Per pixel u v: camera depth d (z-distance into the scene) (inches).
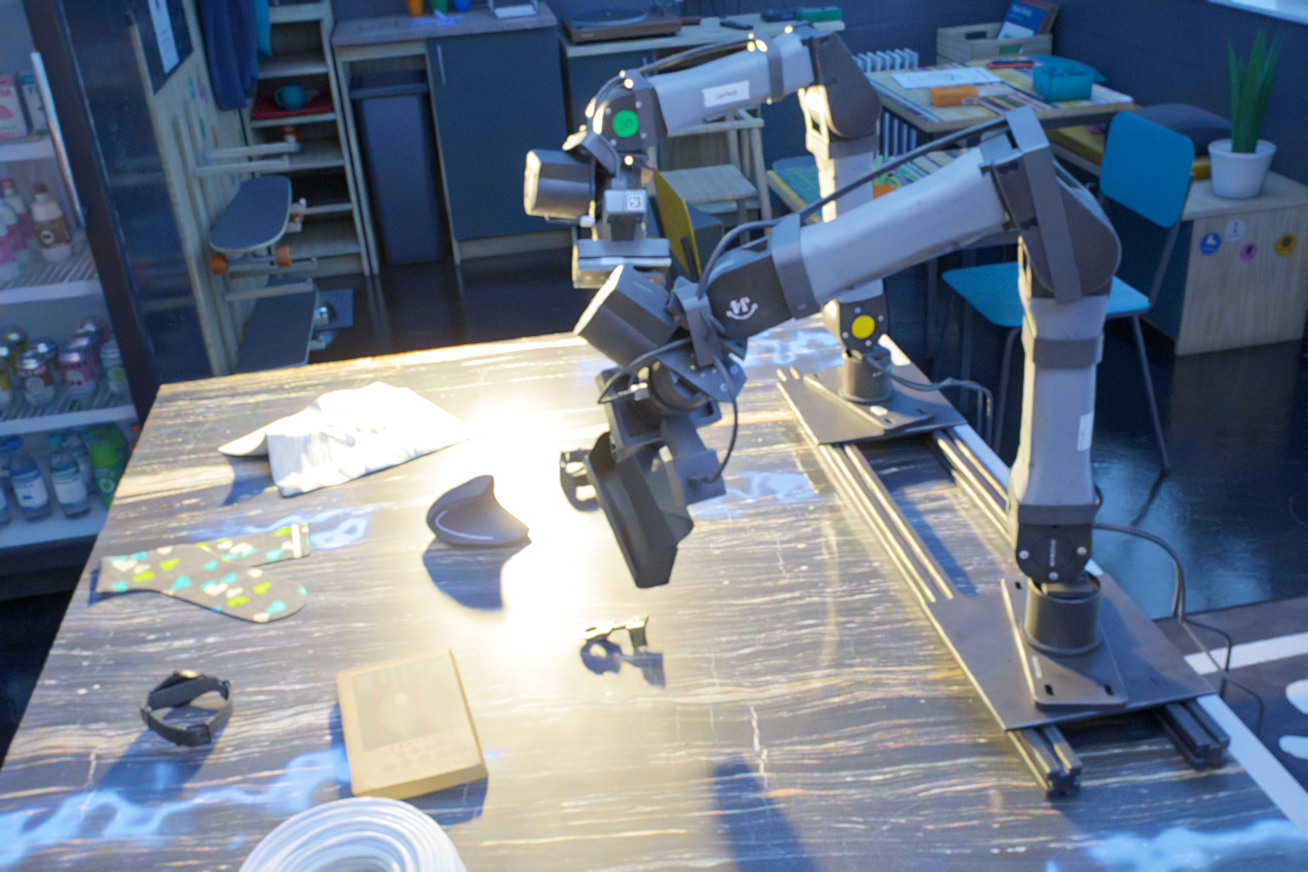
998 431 121.71
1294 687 95.82
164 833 41.11
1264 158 142.75
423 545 56.15
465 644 49.31
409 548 56.00
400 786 41.59
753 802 40.63
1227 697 95.30
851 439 59.56
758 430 64.04
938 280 178.27
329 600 52.70
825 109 54.58
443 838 37.23
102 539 58.48
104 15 109.88
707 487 43.10
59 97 98.17
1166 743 41.83
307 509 59.75
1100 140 164.52
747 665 46.98
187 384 74.08
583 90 190.01
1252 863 37.09
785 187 121.33
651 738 43.70
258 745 44.72
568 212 54.21
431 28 182.52
